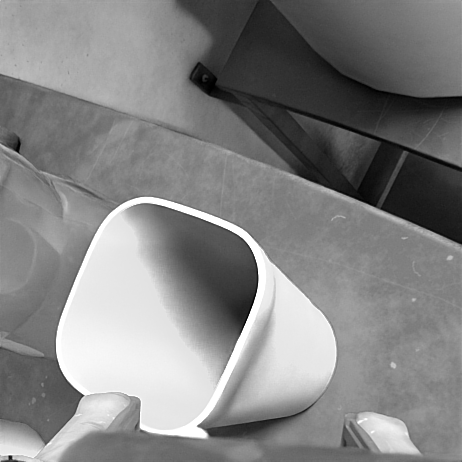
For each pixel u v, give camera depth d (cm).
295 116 80.3
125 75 58.4
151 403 21.8
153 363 24.6
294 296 20.4
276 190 28.5
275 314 18.7
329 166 76.9
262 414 22.1
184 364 26.0
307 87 54.2
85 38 53.3
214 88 66.4
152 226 21.5
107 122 34.6
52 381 34.7
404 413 24.3
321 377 24.5
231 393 18.3
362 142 95.8
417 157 90.1
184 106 65.8
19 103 39.0
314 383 24.1
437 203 88.0
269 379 20.3
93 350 22.4
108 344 23.0
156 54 59.6
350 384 25.7
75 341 21.8
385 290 25.3
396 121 49.4
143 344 24.3
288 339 20.2
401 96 49.2
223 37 64.5
